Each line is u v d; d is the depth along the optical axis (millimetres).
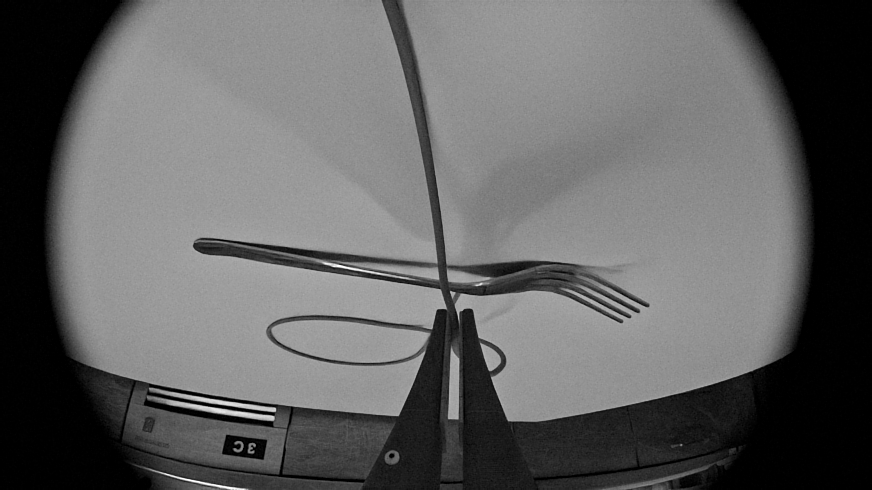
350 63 71
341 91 77
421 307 184
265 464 650
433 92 77
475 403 76
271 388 451
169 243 136
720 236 122
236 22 63
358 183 103
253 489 607
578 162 94
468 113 82
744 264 140
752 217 111
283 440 688
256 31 65
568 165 95
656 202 107
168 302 194
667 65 68
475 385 81
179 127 85
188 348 290
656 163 93
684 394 1084
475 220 117
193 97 78
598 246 130
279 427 700
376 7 62
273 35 66
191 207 115
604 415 952
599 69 71
